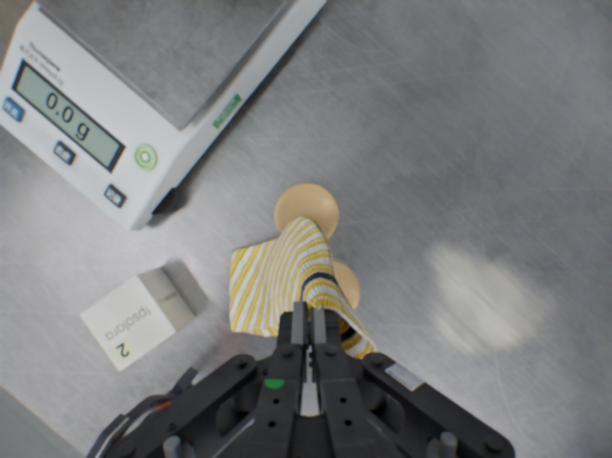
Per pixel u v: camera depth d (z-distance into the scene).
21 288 0.394
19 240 0.391
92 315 0.340
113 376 0.397
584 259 0.372
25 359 0.399
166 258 0.387
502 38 0.361
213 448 0.137
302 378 0.158
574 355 0.379
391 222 0.376
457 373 0.384
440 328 0.382
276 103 0.373
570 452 0.386
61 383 0.400
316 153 0.374
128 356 0.341
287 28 0.321
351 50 0.367
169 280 0.386
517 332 0.379
